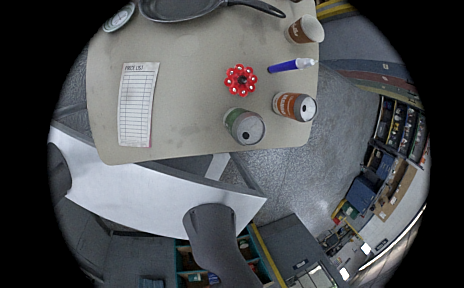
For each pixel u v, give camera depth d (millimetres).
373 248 1878
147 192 372
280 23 209
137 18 106
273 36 229
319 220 3041
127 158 268
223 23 187
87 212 740
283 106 271
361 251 4564
